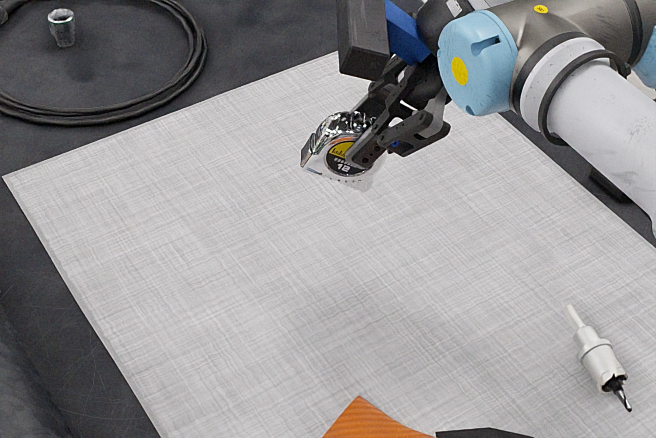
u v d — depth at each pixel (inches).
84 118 45.42
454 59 25.23
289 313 37.56
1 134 44.63
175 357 36.11
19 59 48.50
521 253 39.74
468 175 42.87
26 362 35.52
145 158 43.50
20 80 47.35
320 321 37.30
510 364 35.98
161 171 42.93
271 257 39.52
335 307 37.77
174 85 46.39
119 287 38.39
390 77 33.13
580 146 23.28
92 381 35.40
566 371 35.77
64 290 38.32
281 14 51.22
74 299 38.02
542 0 25.20
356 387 35.26
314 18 50.99
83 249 39.75
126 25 50.50
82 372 35.67
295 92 46.69
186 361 35.99
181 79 46.71
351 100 46.31
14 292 38.23
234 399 34.87
